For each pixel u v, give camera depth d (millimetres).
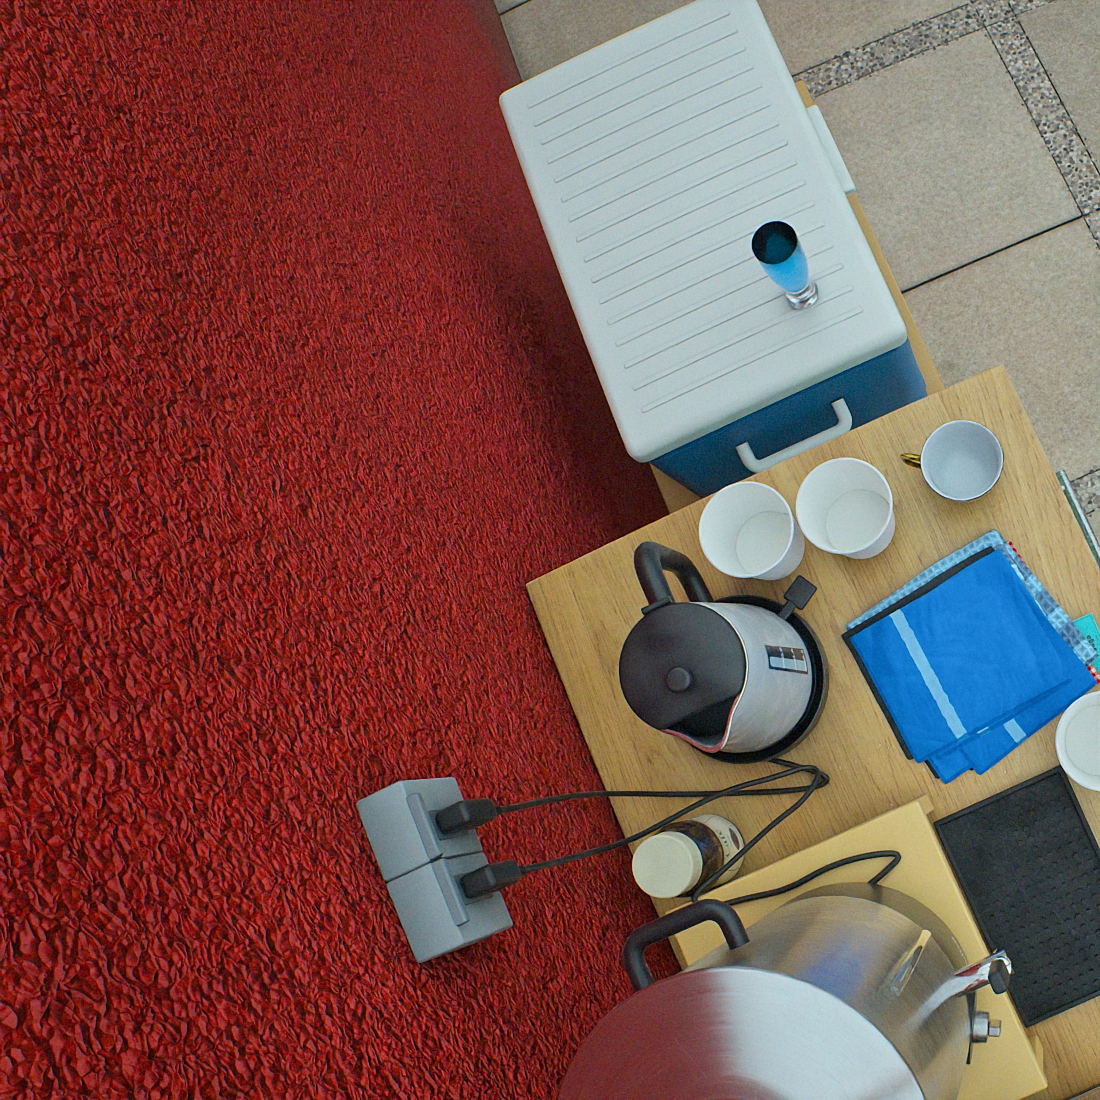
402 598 882
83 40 673
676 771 1135
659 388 1271
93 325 597
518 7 2168
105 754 494
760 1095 577
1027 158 2124
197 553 632
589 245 1287
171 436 644
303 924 597
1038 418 2081
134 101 716
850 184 1315
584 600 1151
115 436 587
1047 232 2112
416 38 1512
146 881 489
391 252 1136
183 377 678
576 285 1283
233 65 896
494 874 717
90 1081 407
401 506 944
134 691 532
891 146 2129
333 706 721
